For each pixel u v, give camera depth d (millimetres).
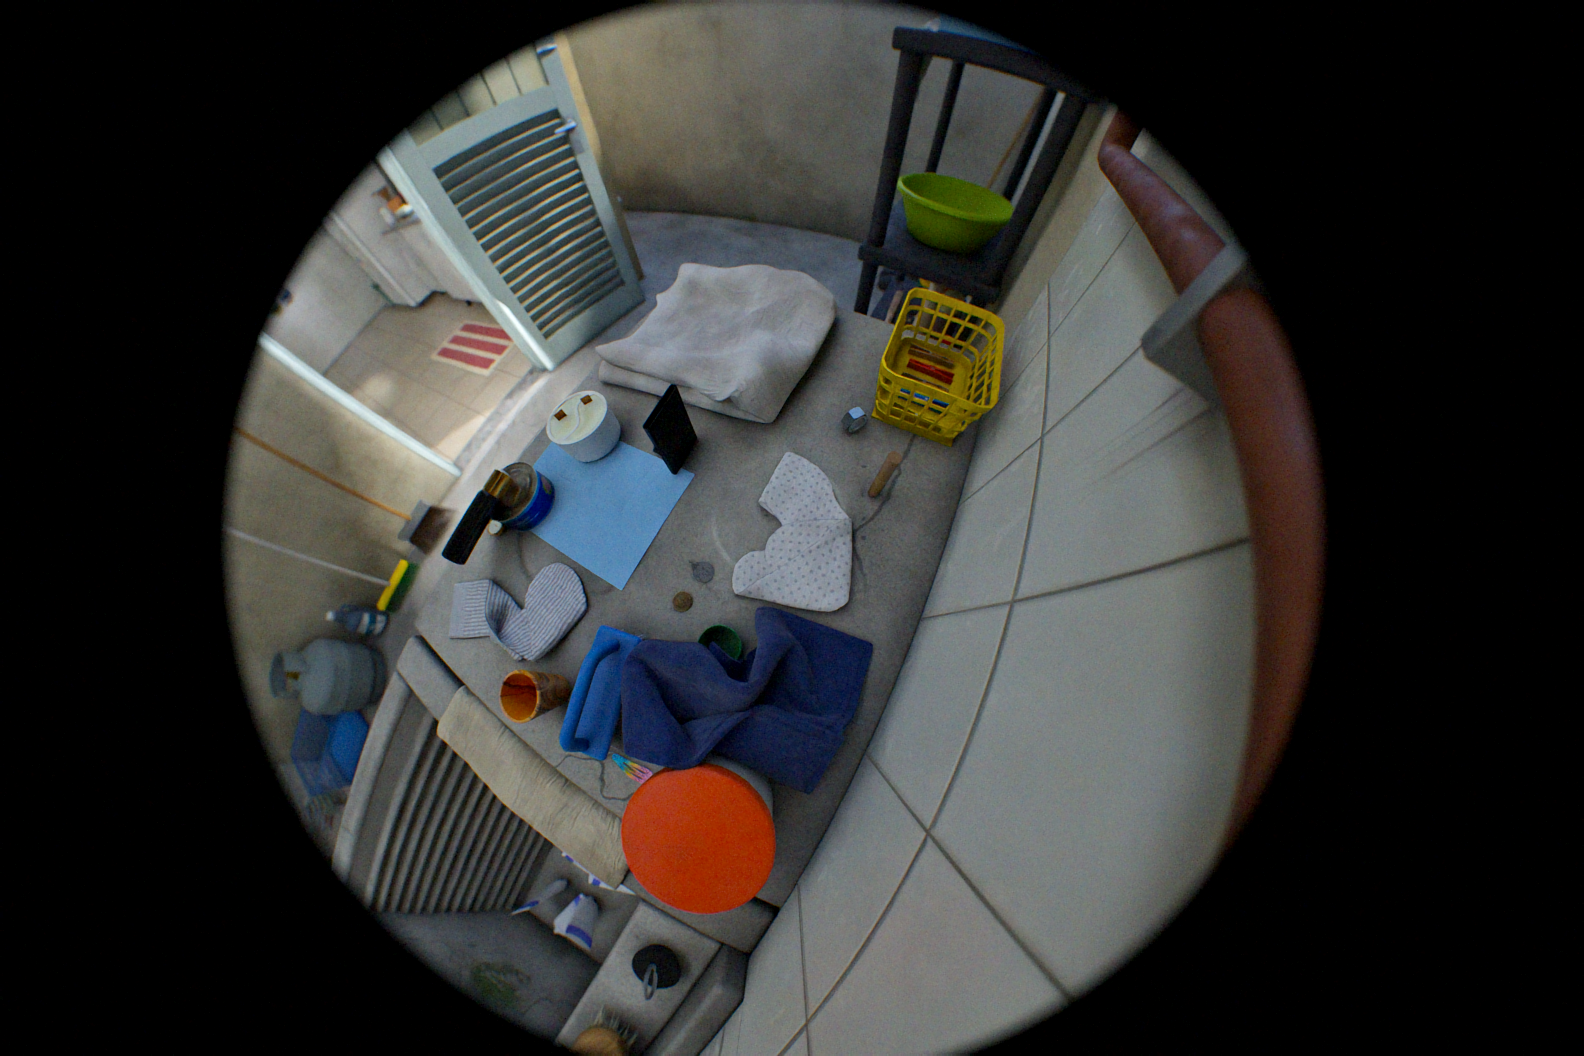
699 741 235
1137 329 132
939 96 999
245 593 572
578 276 1416
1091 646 109
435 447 1526
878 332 467
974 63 217
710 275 456
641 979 194
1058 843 76
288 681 768
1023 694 136
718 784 209
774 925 221
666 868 188
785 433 405
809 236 2048
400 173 554
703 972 211
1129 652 90
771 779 280
